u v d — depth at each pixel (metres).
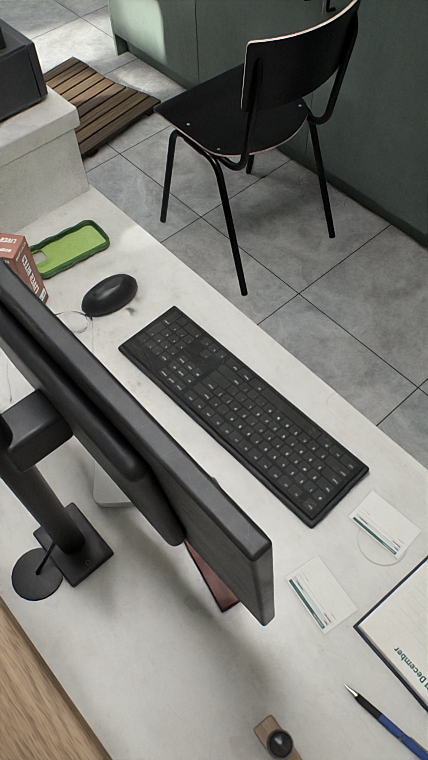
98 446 0.457
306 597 0.792
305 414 0.928
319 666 0.750
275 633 0.772
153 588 0.806
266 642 0.767
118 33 2.691
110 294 1.035
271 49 1.367
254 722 0.720
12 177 1.080
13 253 0.930
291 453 0.885
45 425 0.567
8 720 0.410
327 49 1.469
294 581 0.803
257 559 0.352
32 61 1.023
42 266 1.107
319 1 1.777
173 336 1.003
